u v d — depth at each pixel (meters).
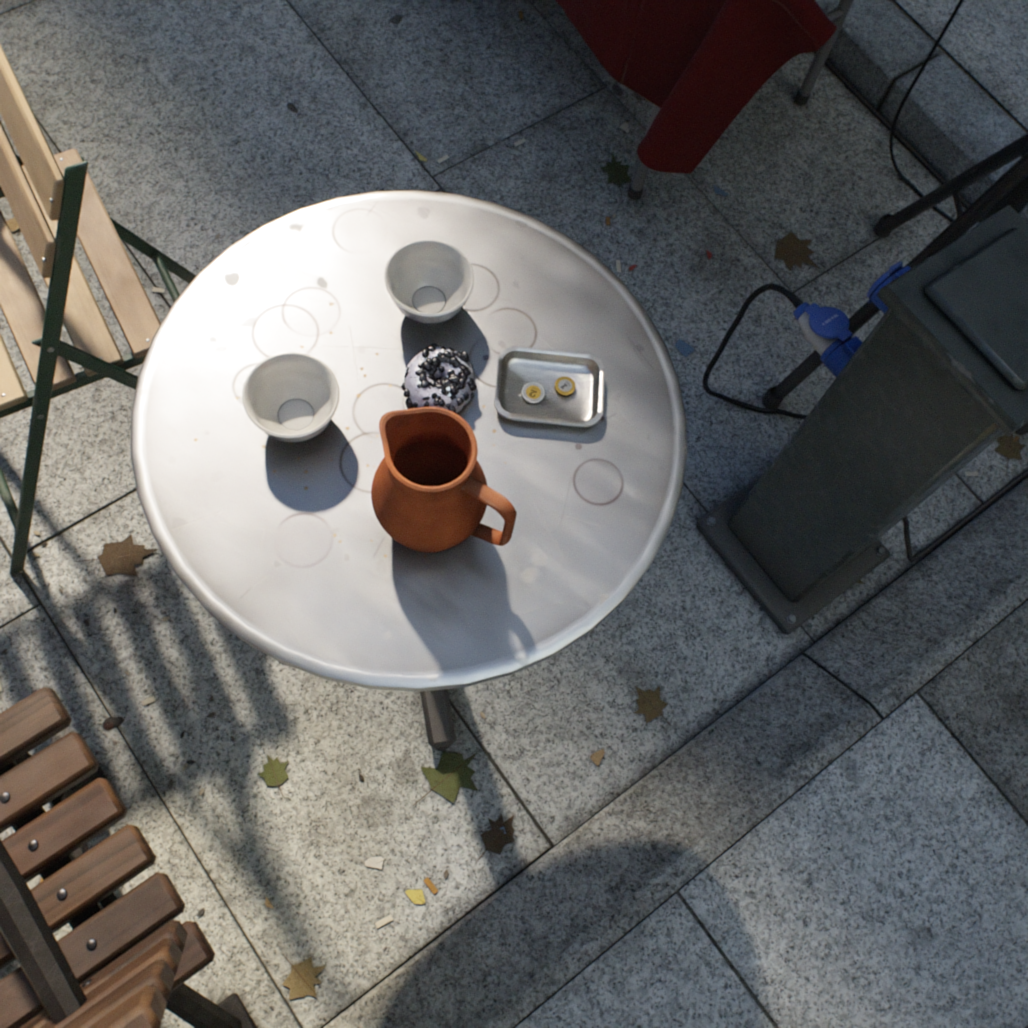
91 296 1.460
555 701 1.782
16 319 1.435
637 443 1.156
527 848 1.690
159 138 2.108
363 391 1.142
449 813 1.697
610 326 1.207
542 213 2.144
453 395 1.118
